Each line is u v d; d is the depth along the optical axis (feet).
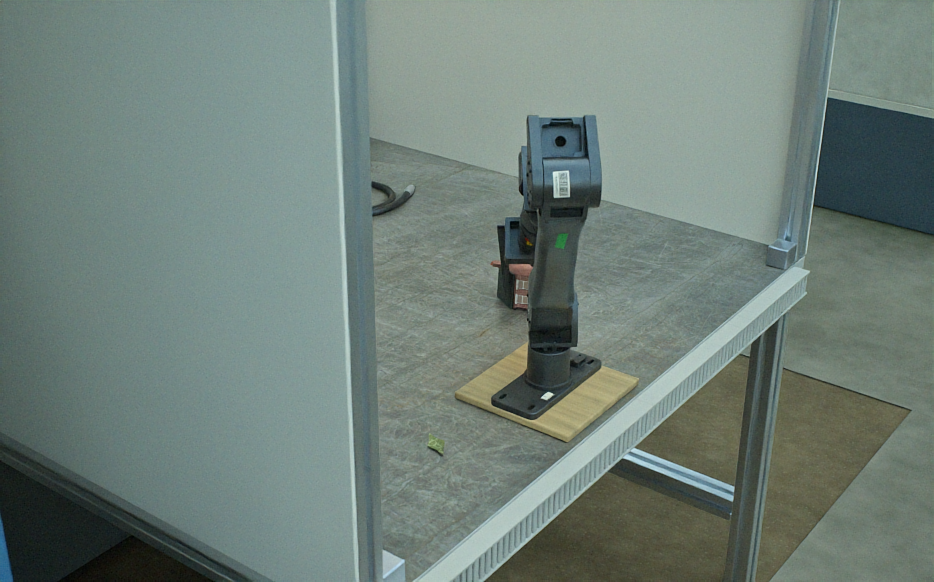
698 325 6.615
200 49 3.980
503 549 5.120
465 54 8.382
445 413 5.847
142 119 4.282
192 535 5.023
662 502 9.360
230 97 3.974
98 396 5.083
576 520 9.165
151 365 4.774
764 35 7.065
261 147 3.969
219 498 4.813
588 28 7.739
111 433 5.123
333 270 3.968
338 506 4.380
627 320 6.664
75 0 4.274
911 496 9.408
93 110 4.431
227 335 4.420
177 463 4.904
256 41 3.815
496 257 7.355
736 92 7.291
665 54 7.482
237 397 4.514
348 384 4.126
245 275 4.242
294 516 4.559
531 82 8.139
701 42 7.313
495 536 5.051
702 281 7.078
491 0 8.102
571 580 8.572
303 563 4.628
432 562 4.890
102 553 8.822
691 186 7.692
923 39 13.001
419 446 5.604
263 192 4.038
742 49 7.174
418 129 8.865
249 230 4.147
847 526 9.084
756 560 8.326
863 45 13.404
